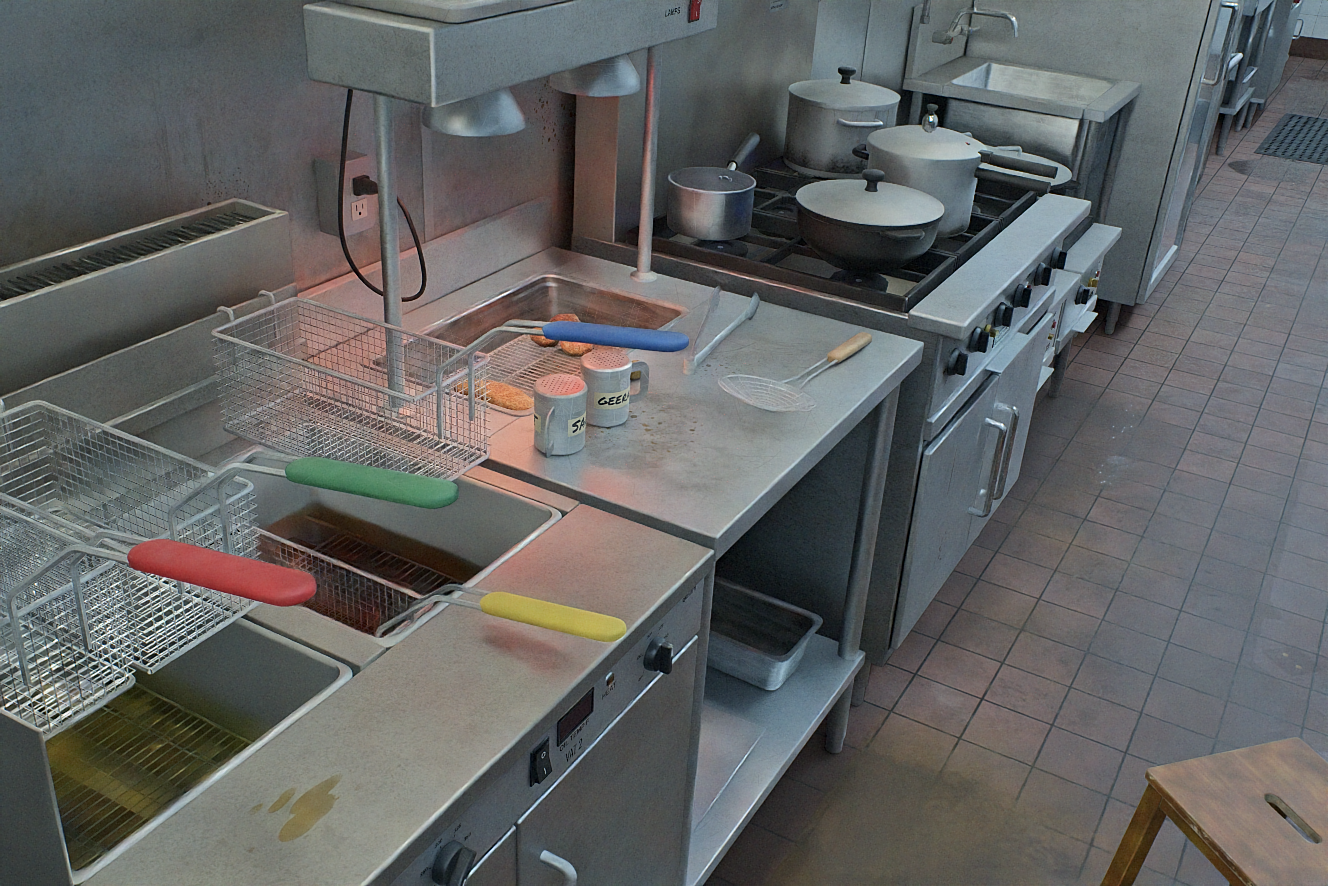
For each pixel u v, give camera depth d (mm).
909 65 4108
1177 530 3494
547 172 2504
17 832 1006
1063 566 3298
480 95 1779
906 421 2388
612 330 1389
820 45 3487
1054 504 3579
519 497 1681
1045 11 4355
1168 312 4945
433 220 2236
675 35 2066
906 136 2597
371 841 1144
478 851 1291
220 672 1466
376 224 2110
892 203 2375
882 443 2279
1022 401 3062
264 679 1428
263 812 1167
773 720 2331
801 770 2567
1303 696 2883
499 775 1258
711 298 2253
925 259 2565
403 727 1277
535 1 1709
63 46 1540
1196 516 3567
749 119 2949
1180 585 3253
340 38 1629
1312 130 7718
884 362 2137
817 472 2529
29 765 952
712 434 1871
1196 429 4053
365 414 1863
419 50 1575
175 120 1707
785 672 2393
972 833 2447
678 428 1882
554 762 1388
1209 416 4143
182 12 1671
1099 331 4734
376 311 2130
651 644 1523
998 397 2807
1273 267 5483
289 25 1832
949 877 2344
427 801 1190
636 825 1657
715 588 2550
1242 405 4232
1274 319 4941
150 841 1130
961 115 4132
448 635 1412
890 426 2266
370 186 1945
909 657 2919
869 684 2824
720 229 2525
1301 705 2854
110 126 1624
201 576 947
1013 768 2614
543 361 2290
